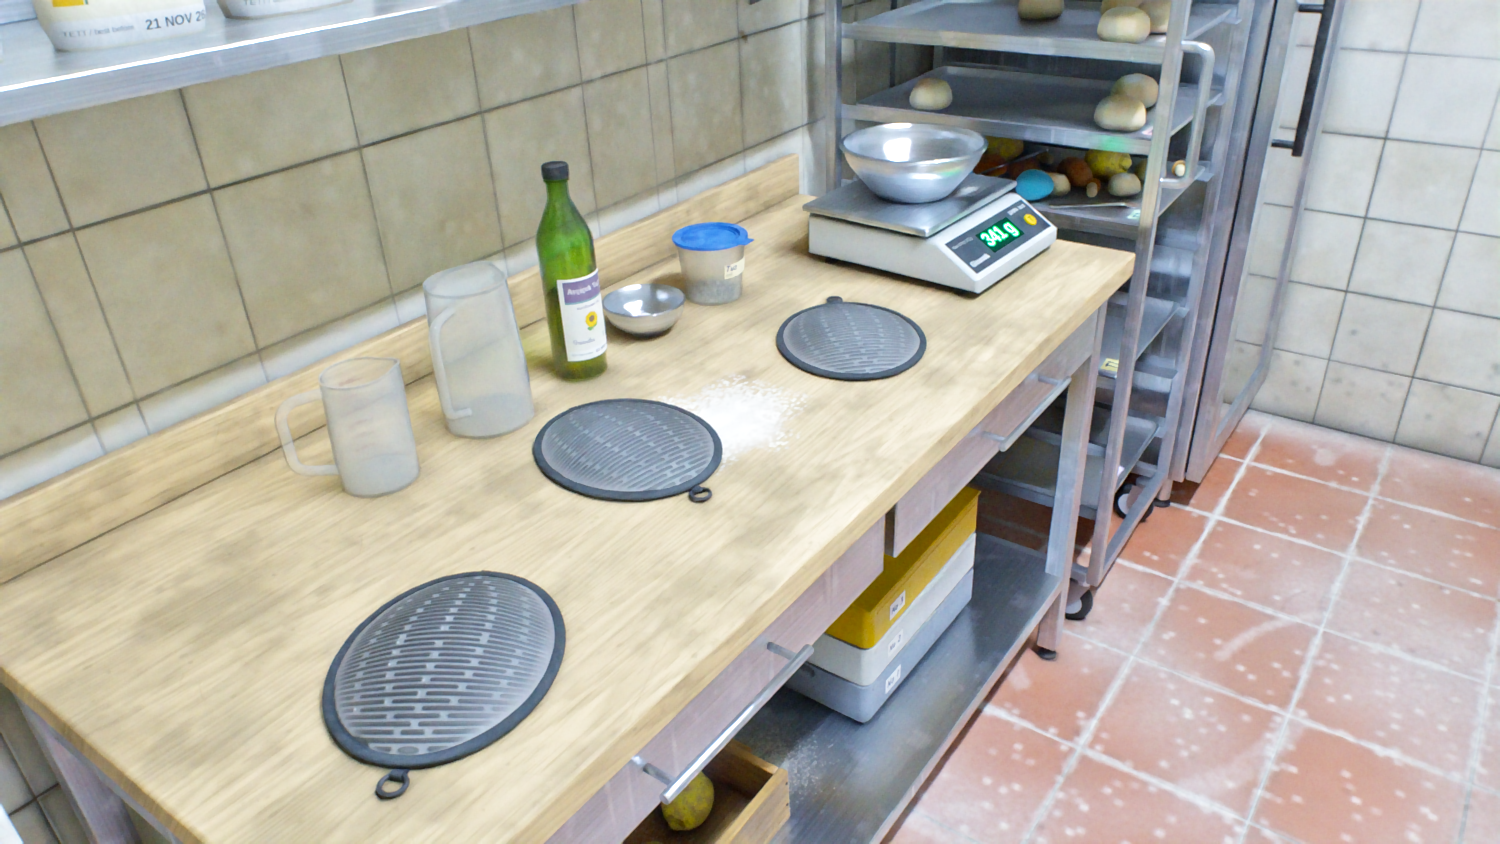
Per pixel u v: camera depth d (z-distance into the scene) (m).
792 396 1.390
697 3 1.772
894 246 1.683
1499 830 1.801
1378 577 2.391
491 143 1.497
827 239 1.762
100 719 0.925
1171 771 1.937
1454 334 2.677
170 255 1.175
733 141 1.951
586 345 1.421
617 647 0.980
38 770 1.206
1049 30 1.979
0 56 0.809
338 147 1.306
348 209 1.340
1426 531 2.532
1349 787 1.891
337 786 0.850
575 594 1.050
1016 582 2.079
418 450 1.306
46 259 1.075
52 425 1.121
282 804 0.836
